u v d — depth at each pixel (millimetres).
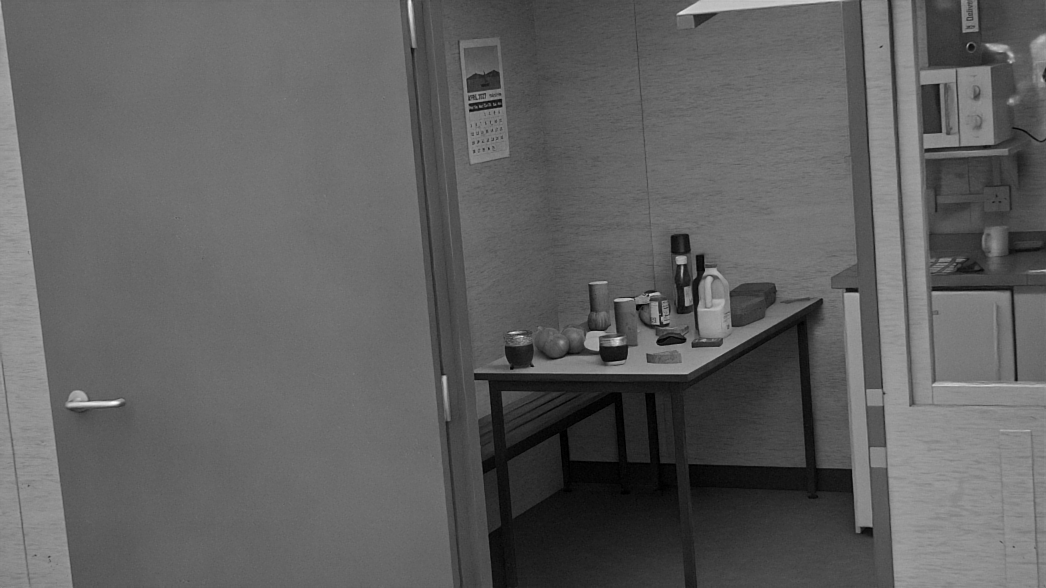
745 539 6280
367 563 4018
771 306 6570
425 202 3924
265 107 3913
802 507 6626
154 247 4038
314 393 3988
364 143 3865
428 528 3965
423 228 3878
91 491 4179
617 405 6982
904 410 3545
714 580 5849
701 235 6874
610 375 5546
